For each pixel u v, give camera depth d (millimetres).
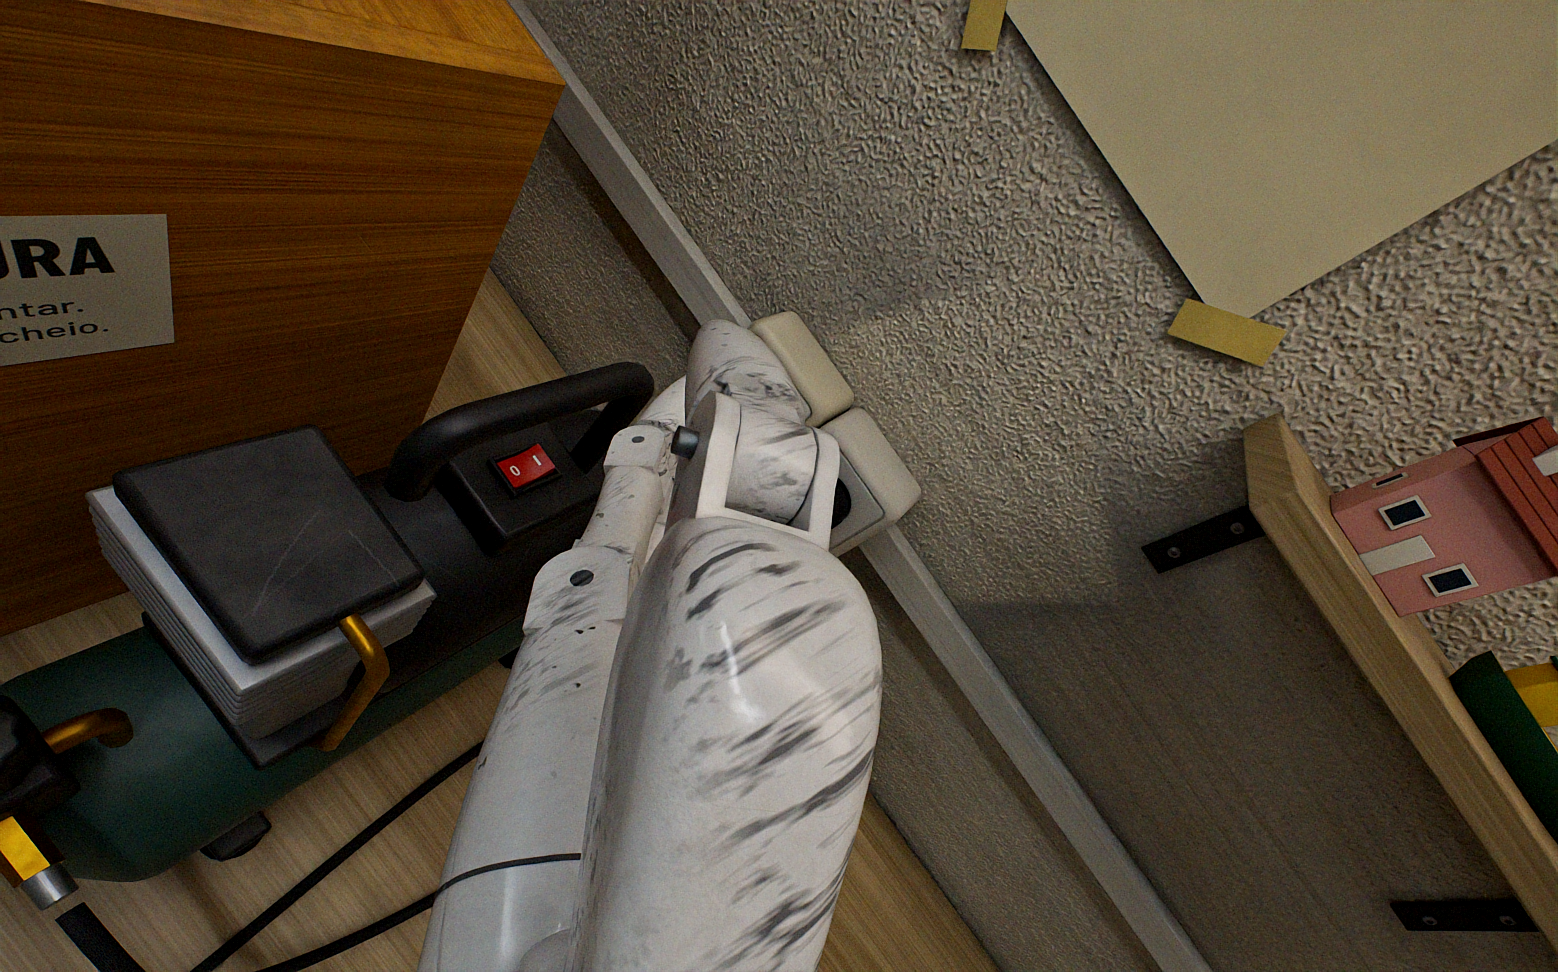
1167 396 344
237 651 160
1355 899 404
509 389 544
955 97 339
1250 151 283
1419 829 366
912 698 536
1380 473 309
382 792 369
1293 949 442
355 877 345
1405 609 256
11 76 132
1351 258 280
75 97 142
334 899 336
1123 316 339
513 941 66
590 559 108
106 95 145
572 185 503
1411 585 253
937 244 375
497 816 75
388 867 356
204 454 169
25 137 143
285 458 181
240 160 177
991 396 395
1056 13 300
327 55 167
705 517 56
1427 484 244
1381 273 280
